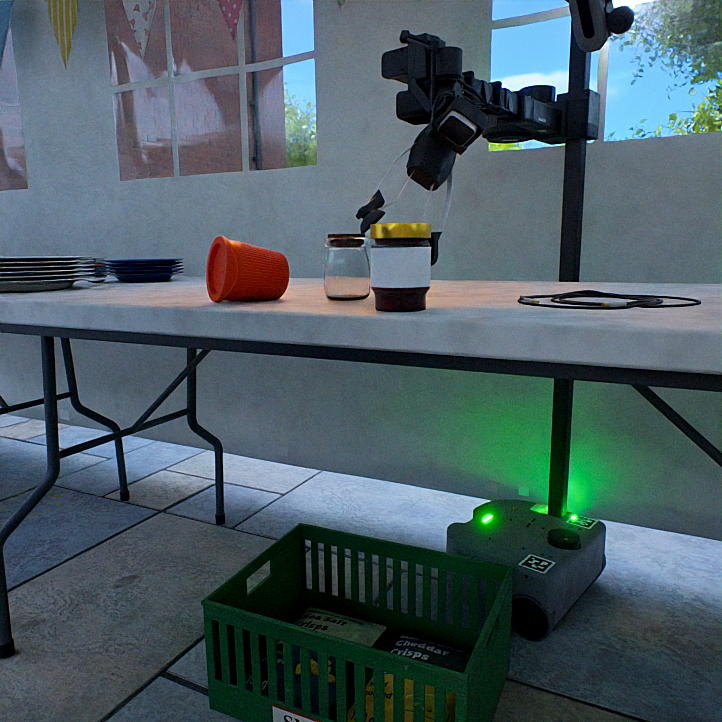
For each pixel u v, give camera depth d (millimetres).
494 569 1175
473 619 1213
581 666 1210
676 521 1502
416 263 713
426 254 722
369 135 1689
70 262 1202
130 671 1210
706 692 1135
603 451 1555
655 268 1435
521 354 632
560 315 677
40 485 1274
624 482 1543
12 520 1229
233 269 846
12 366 2600
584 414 1565
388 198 1692
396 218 1692
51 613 1408
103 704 1123
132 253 2175
